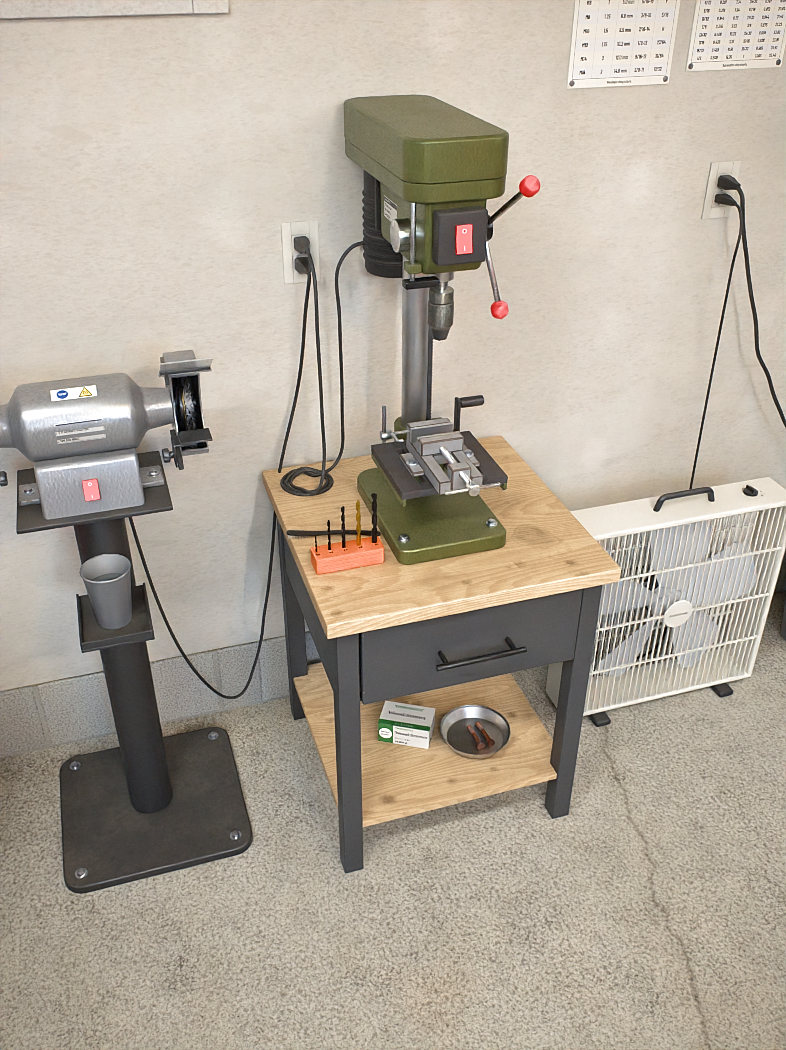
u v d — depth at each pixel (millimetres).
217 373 1888
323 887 1926
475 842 2020
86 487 1577
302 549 1760
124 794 2098
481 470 1713
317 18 1615
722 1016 1704
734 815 2081
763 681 2442
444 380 2052
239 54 1607
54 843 2015
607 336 2121
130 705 1887
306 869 1962
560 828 2051
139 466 1732
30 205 1629
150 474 1684
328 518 1849
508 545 1772
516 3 1699
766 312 2220
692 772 2185
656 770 2189
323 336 1916
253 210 1746
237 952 1806
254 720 2321
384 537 1782
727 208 2040
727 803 2109
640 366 2190
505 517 1854
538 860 1982
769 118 1966
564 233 1959
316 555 1682
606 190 1938
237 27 1585
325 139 1720
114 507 1608
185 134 1646
